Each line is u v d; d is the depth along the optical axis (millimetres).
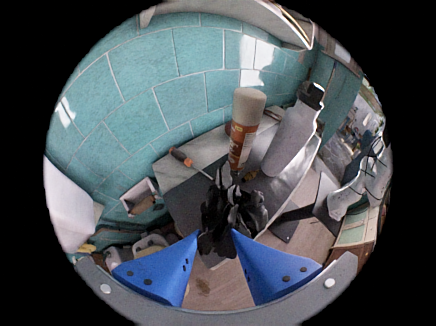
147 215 556
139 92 153
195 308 381
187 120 314
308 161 319
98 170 178
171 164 323
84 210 103
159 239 528
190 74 198
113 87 95
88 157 131
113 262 332
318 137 405
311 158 327
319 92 73
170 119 271
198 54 156
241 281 608
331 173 1159
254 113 141
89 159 136
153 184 376
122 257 426
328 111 608
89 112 79
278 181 283
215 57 183
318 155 1361
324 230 737
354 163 840
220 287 578
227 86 293
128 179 297
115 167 229
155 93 184
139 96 161
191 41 114
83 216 89
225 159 326
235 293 524
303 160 322
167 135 305
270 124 427
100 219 257
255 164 315
